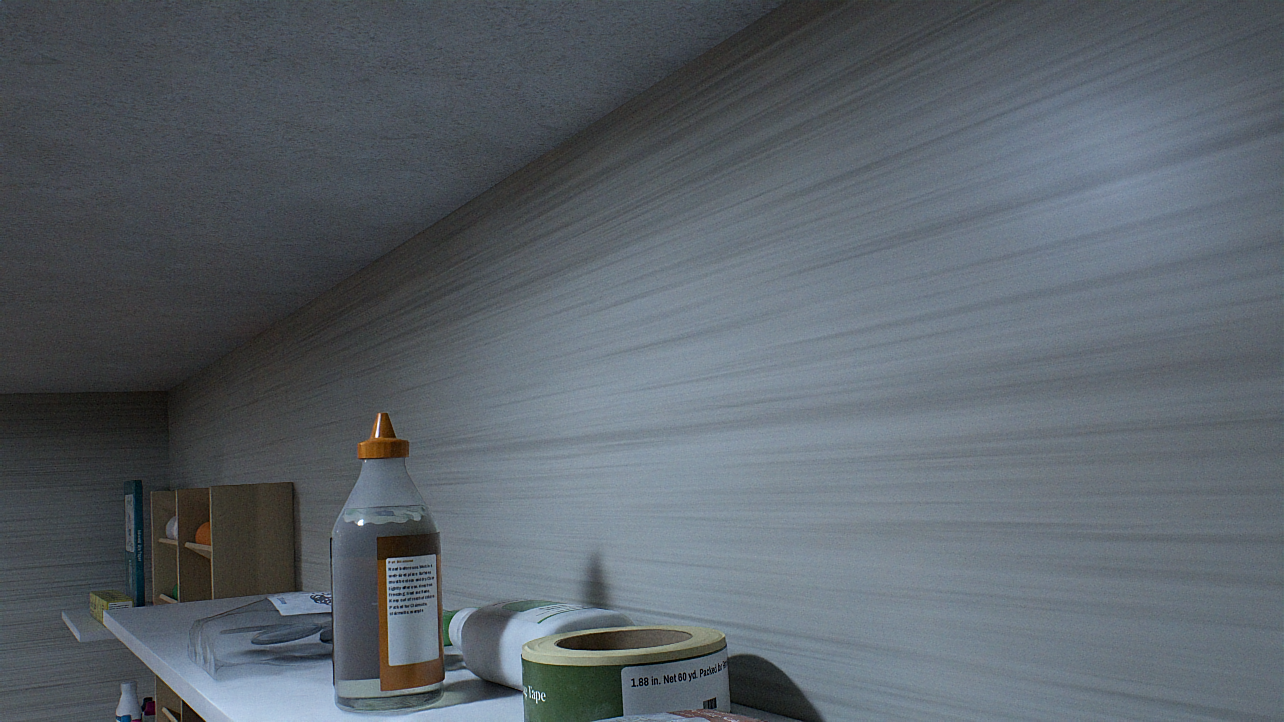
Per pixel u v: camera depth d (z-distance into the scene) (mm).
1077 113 491
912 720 581
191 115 807
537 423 969
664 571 791
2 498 2692
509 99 812
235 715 766
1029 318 514
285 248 1268
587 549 891
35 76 717
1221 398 435
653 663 616
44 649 2701
